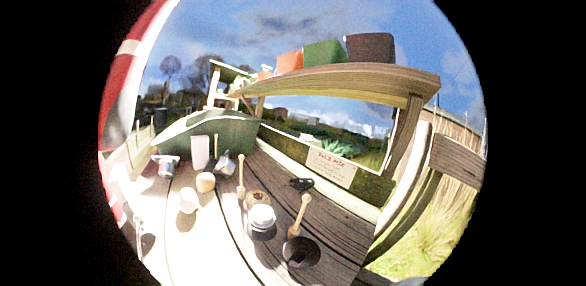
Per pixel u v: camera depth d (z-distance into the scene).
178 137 0.216
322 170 0.412
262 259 0.095
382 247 0.170
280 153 0.579
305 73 0.236
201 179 0.173
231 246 0.100
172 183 0.151
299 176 0.386
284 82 0.336
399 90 0.135
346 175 0.340
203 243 0.080
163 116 1.774
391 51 0.118
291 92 0.477
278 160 0.486
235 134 0.360
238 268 0.067
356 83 0.198
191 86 19.087
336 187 0.349
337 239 0.147
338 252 0.118
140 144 0.619
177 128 0.410
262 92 0.610
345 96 0.323
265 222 0.130
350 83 0.210
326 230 0.172
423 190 0.137
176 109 3.808
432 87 0.060
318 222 0.193
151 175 0.117
